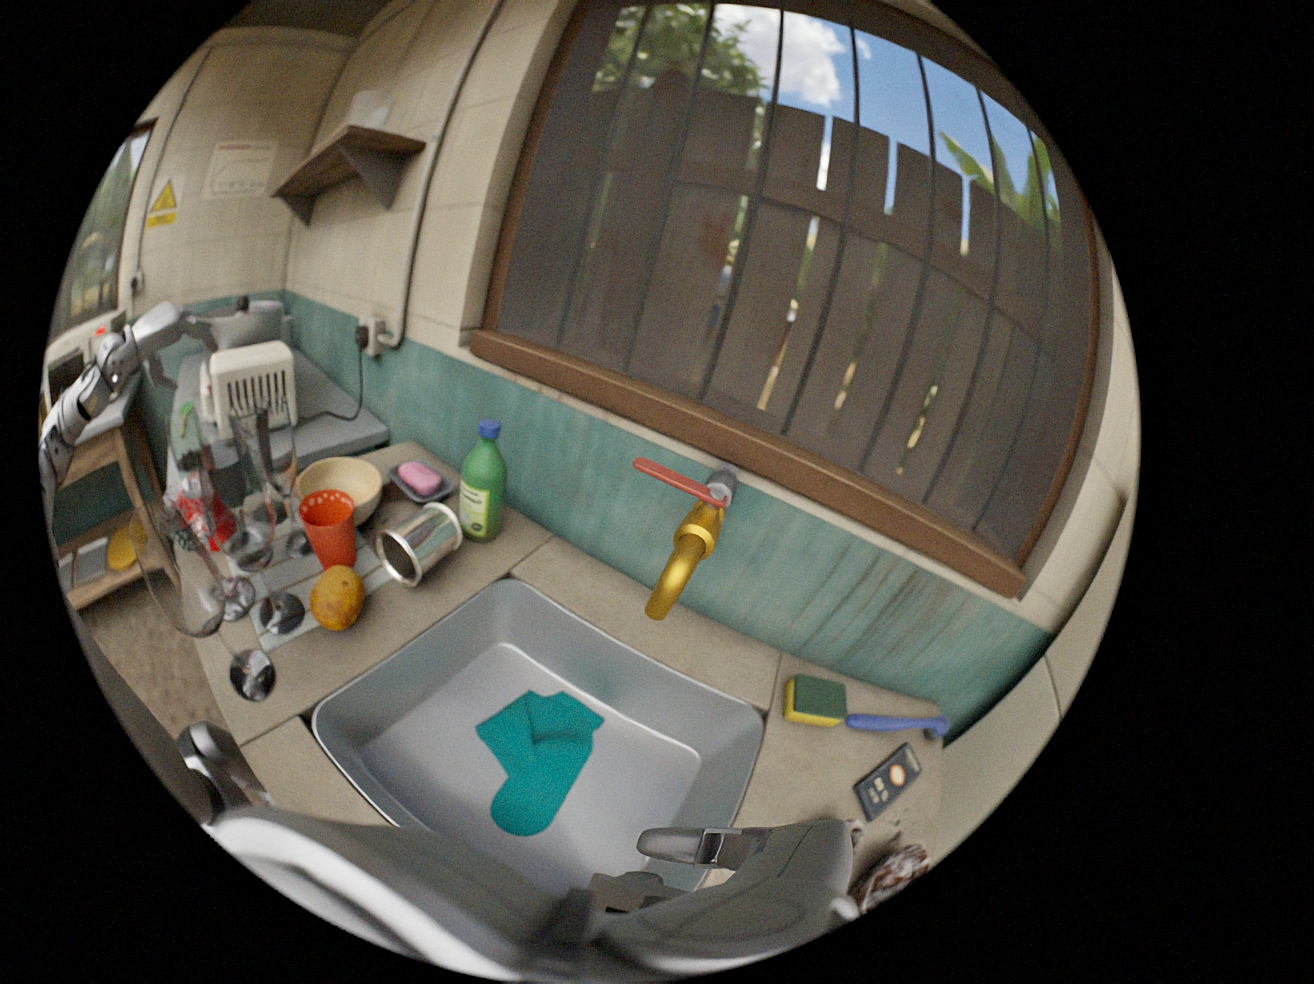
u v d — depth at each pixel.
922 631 0.298
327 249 0.857
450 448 0.683
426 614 0.376
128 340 0.121
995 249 0.181
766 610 0.429
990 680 0.197
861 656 0.357
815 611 0.390
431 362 0.654
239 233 0.834
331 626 0.283
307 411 0.754
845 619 0.367
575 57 0.399
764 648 0.426
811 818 0.162
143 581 0.498
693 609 0.491
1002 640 0.197
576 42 0.373
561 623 0.456
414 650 0.339
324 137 0.823
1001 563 0.214
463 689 0.436
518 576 0.483
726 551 0.443
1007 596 0.199
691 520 0.279
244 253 0.910
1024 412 0.206
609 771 0.355
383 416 0.809
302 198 0.849
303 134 0.820
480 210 0.510
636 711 0.436
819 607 0.386
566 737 0.389
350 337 0.835
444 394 0.654
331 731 0.219
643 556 0.513
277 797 0.088
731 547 0.438
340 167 0.595
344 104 0.715
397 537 0.375
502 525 0.574
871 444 0.358
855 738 0.258
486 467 0.473
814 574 0.384
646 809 0.296
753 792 0.215
